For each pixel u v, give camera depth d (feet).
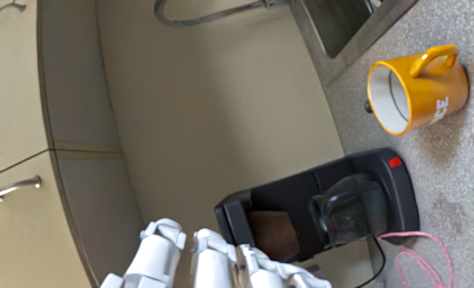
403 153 1.353
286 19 2.455
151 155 2.439
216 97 2.442
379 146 1.633
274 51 2.444
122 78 2.484
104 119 2.222
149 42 2.491
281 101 2.421
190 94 2.452
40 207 1.346
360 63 1.532
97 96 2.188
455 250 0.989
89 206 1.619
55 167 1.385
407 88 0.718
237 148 2.416
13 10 1.426
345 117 2.078
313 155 2.391
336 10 2.018
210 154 2.422
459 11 0.640
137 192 2.429
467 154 0.829
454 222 0.981
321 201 1.514
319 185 1.884
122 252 1.820
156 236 0.287
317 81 2.418
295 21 2.451
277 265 0.332
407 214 1.294
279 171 2.395
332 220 1.430
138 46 2.493
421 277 1.363
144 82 2.473
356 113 1.845
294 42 2.442
